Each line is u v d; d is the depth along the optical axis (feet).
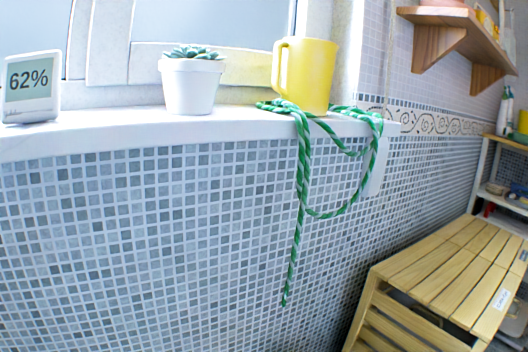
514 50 3.517
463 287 1.977
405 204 2.806
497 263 2.287
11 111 0.822
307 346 2.660
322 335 2.741
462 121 3.182
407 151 2.537
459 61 2.776
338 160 2.040
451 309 1.739
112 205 1.296
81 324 1.337
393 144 2.372
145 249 1.455
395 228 2.835
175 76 1.078
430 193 3.111
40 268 1.143
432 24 1.942
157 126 0.994
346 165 2.103
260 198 1.767
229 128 1.152
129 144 0.957
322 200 2.070
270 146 1.694
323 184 2.027
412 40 2.158
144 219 1.408
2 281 1.019
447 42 1.901
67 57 1.192
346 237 2.376
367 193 2.187
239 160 1.611
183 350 1.803
